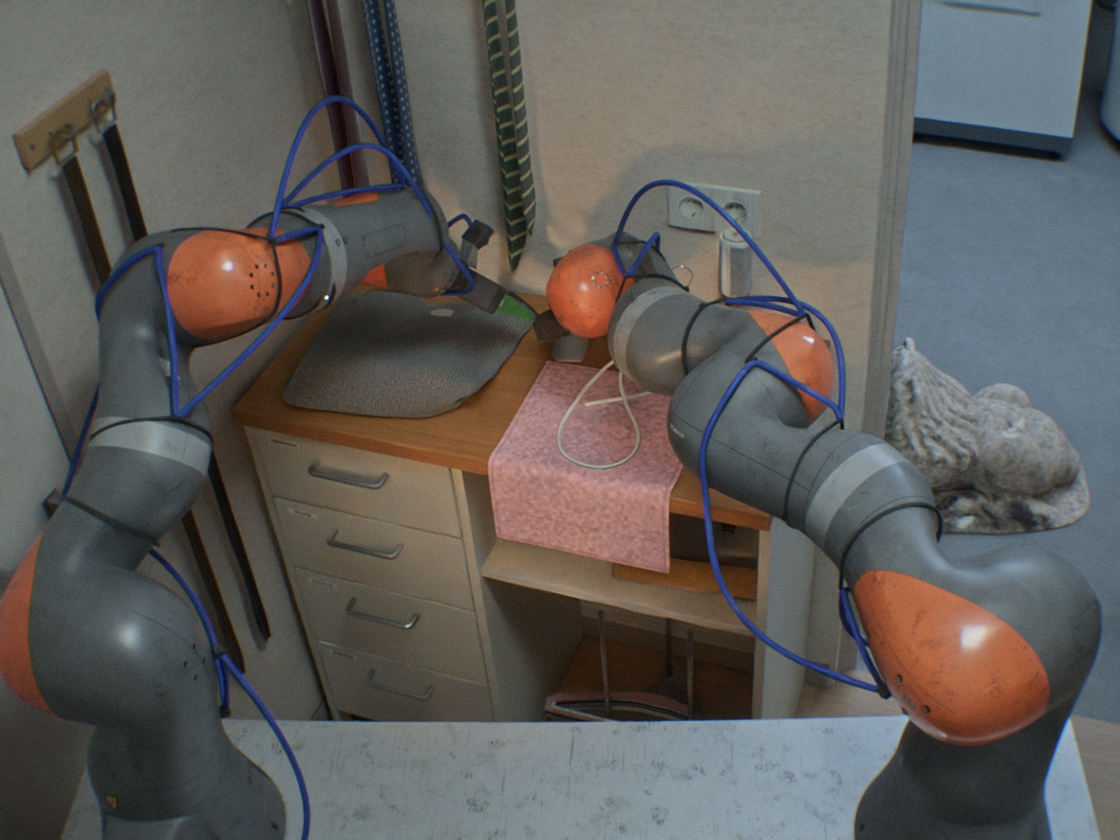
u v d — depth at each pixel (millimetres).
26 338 1666
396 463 2075
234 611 2288
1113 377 3369
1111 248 3844
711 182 2031
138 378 1394
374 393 2049
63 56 1629
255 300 1424
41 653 1285
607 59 1960
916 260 3866
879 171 1910
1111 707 2556
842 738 1626
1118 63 4133
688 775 1605
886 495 1325
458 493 2071
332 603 2391
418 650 2384
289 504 2249
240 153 2062
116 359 1415
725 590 1442
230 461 2197
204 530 2156
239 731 1713
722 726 1659
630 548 1956
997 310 3640
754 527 1849
